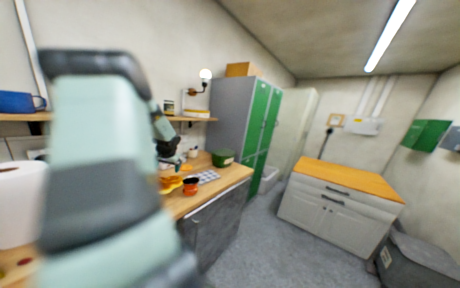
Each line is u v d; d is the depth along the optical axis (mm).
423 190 1347
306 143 2979
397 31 1135
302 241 1228
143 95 208
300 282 923
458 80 1476
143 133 180
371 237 1069
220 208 791
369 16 1005
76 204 114
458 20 962
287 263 1033
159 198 153
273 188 2054
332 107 2605
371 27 1118
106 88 164
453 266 780
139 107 195
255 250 1107
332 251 1162
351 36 1262
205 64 1094
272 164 2337
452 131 1161
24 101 456
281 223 1408
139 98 205
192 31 936
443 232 1013
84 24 583
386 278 914
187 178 667
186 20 885
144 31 742
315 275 973
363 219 1077
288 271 981
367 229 1074
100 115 150
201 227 697
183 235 606
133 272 111
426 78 1916
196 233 604
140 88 197
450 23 996
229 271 946
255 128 1172
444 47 1289
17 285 296
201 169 930
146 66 798
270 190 1993
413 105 2021
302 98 1904
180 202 596
